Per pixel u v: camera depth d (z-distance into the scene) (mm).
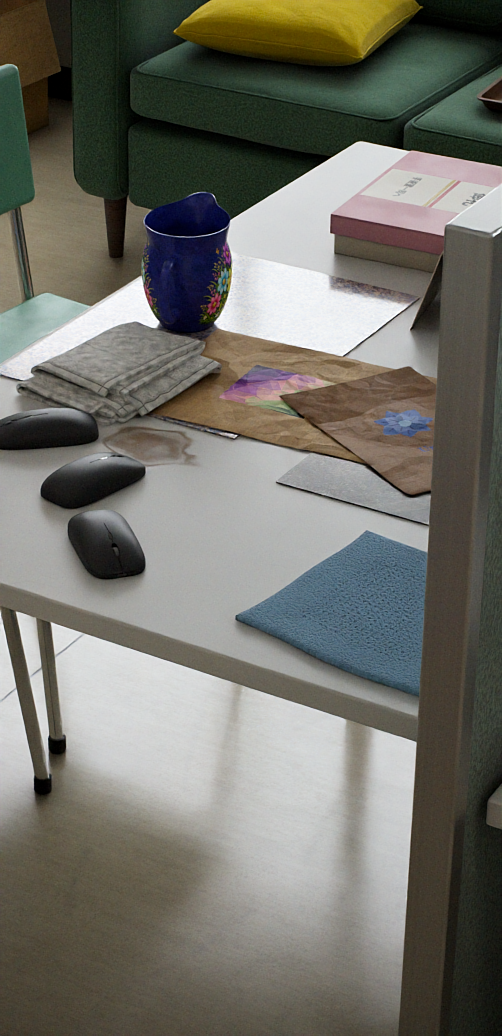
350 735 3189
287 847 2970
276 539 2225
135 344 2523
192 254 2562
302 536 2231
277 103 4190
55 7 5349
